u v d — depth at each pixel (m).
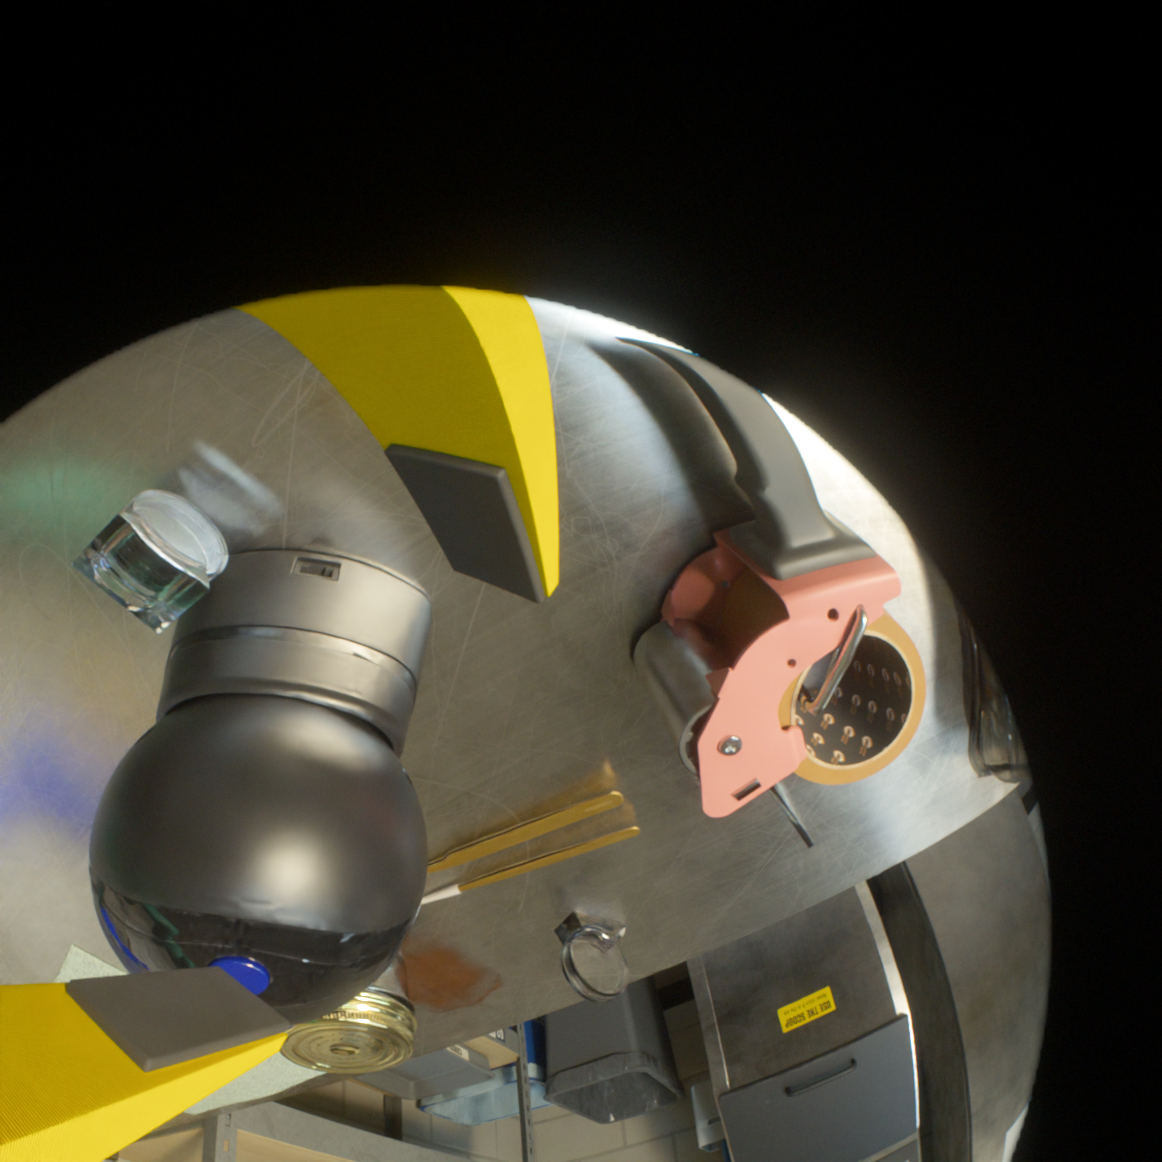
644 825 0.328
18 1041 0.052
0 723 0.249
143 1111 0.061
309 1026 0.366
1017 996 0.734
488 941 0.424
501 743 0.283
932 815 0.294
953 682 0.192
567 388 0.129
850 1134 1.096
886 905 1.608
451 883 0.372
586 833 0.335
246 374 0.123
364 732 0.172
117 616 0.213
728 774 0.213
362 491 0.177
